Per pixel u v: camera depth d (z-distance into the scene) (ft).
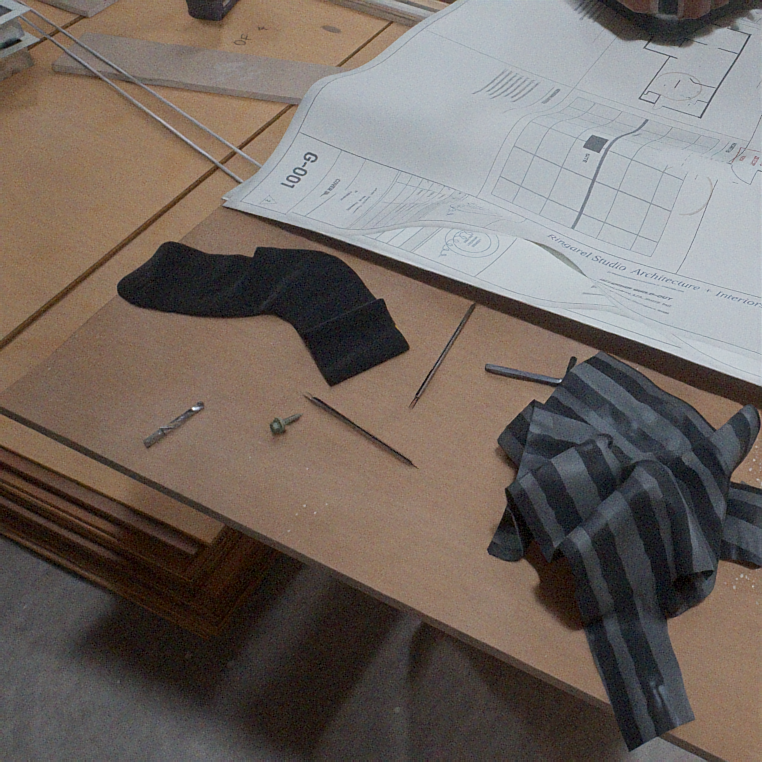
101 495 4.115
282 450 2.444
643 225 3.109
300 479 2.389
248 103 6.132
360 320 2.717
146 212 5.333
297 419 2.515
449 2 8.033
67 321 4.732
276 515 2.313
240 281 2.791
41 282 4.896
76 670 4.485
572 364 2.709
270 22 6.832
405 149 3.218
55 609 4.678
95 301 4.841
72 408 2.473
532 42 3.918
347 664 4.625
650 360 2.778
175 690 4.464
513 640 2.150
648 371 2.747
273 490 2.360
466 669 4.663
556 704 4.586
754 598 2.279
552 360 2.742
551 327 2.832
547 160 3.201
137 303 2.734
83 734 4.293
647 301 2.754
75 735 4.287
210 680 4.511
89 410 2.473
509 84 3.655
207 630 4.453
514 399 2.630
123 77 6.159
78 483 4.132
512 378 2.681
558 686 2.127
